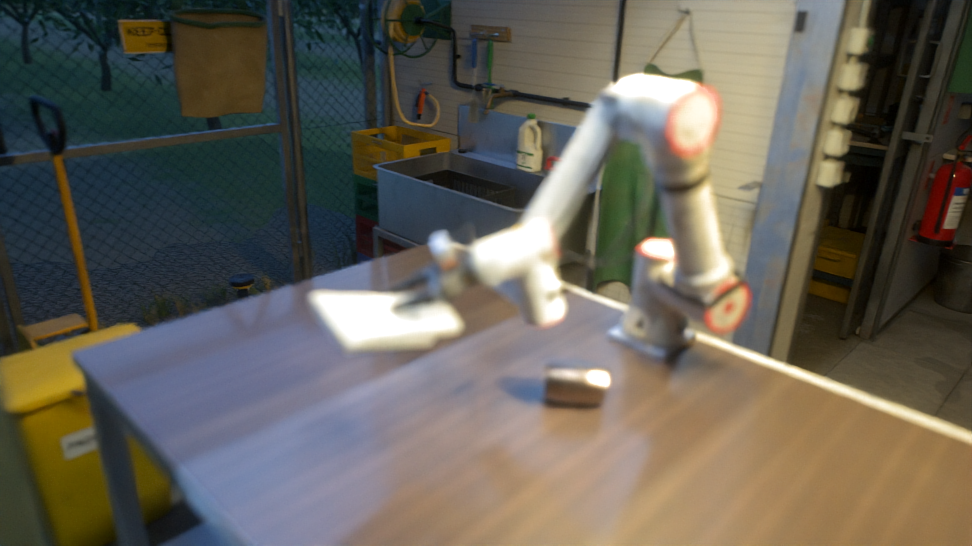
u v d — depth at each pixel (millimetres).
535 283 1198
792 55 2088
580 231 2813
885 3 3888
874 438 1271
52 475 1889
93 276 3968
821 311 3756
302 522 1033
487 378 1427
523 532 1025
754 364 1512
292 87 3293
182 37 2790
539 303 1220
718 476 1157
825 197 2300
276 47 3187
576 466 1170
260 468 1145
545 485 1123
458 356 1510
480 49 3190
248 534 1009
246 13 3013
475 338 1590
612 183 2727
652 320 1528
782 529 1047
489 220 2626
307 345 1539
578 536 1020
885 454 1228
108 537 2077
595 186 2844
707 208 1273
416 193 2908
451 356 1509
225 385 1379
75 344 2021
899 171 3427
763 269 2324
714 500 1102
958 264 3698
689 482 1140
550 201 1296
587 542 1010
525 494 1102
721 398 1381
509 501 1086
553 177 1310
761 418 1319
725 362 1517
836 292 3862
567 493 1107
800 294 2421
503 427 1268
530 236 1170
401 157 3272
